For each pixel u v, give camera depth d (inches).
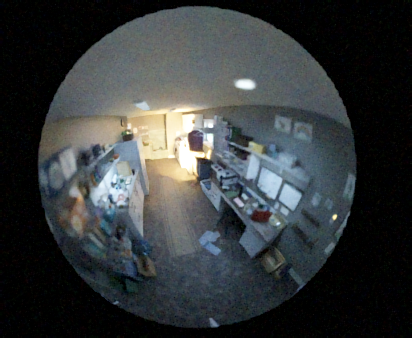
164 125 235.88
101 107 38.11
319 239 20.55
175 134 223.00
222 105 91.65
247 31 4.25
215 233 80.64
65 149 16.36
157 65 15.73
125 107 61.81
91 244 18.88
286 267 31.17
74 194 24.43
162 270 49.38
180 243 71.87
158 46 8.81
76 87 7.77
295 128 39.63
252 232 55.12
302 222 36.68
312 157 32.68
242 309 16.66
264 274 39.65
